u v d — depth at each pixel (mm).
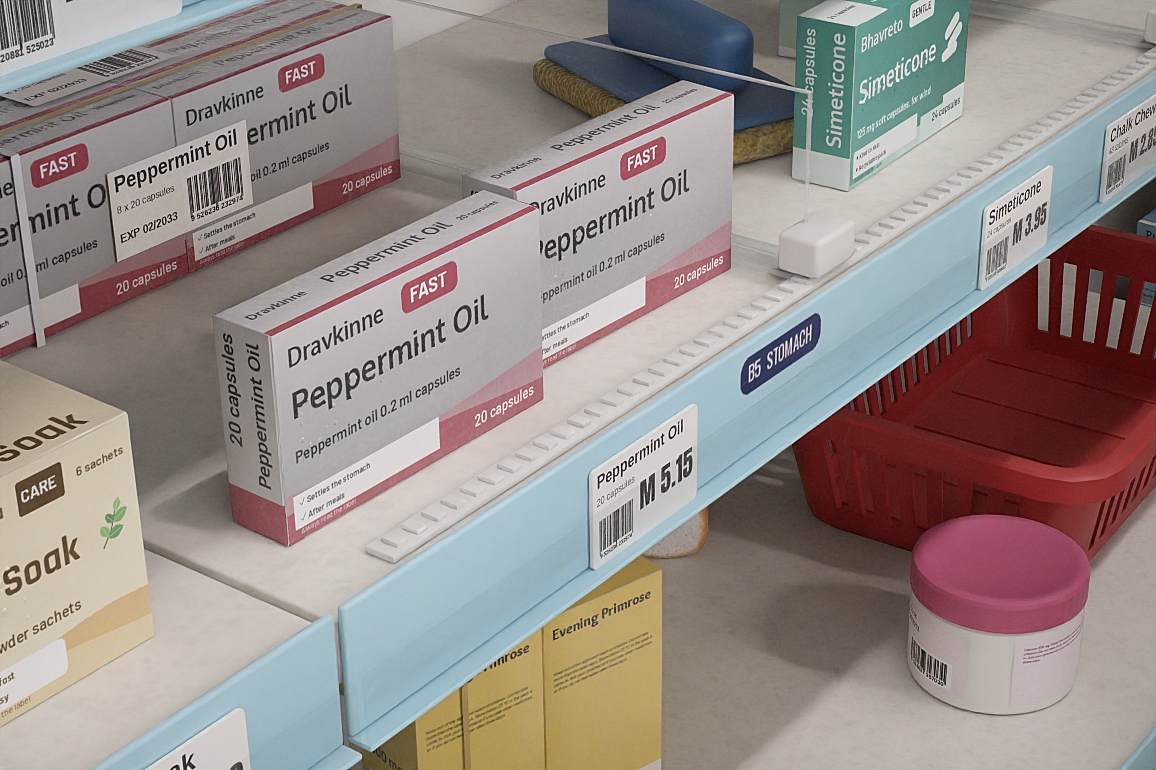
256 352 554
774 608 994
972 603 896
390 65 782
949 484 1087
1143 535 1046
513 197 633
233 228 741
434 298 595
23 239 669
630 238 681
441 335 602
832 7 780
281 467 566
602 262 673
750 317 690
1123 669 948
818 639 971
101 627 525
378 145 789
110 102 701
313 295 570
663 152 681
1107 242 1177
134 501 522
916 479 1092
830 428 1002
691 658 960
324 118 762
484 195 629
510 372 632
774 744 904
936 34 817
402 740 801
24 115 691
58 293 687
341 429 580
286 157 752
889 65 790
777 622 984
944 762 891
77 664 522
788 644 968
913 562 924
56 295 687
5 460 493
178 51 745
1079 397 1168
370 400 586
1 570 495
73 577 513
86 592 518
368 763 829
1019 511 978
